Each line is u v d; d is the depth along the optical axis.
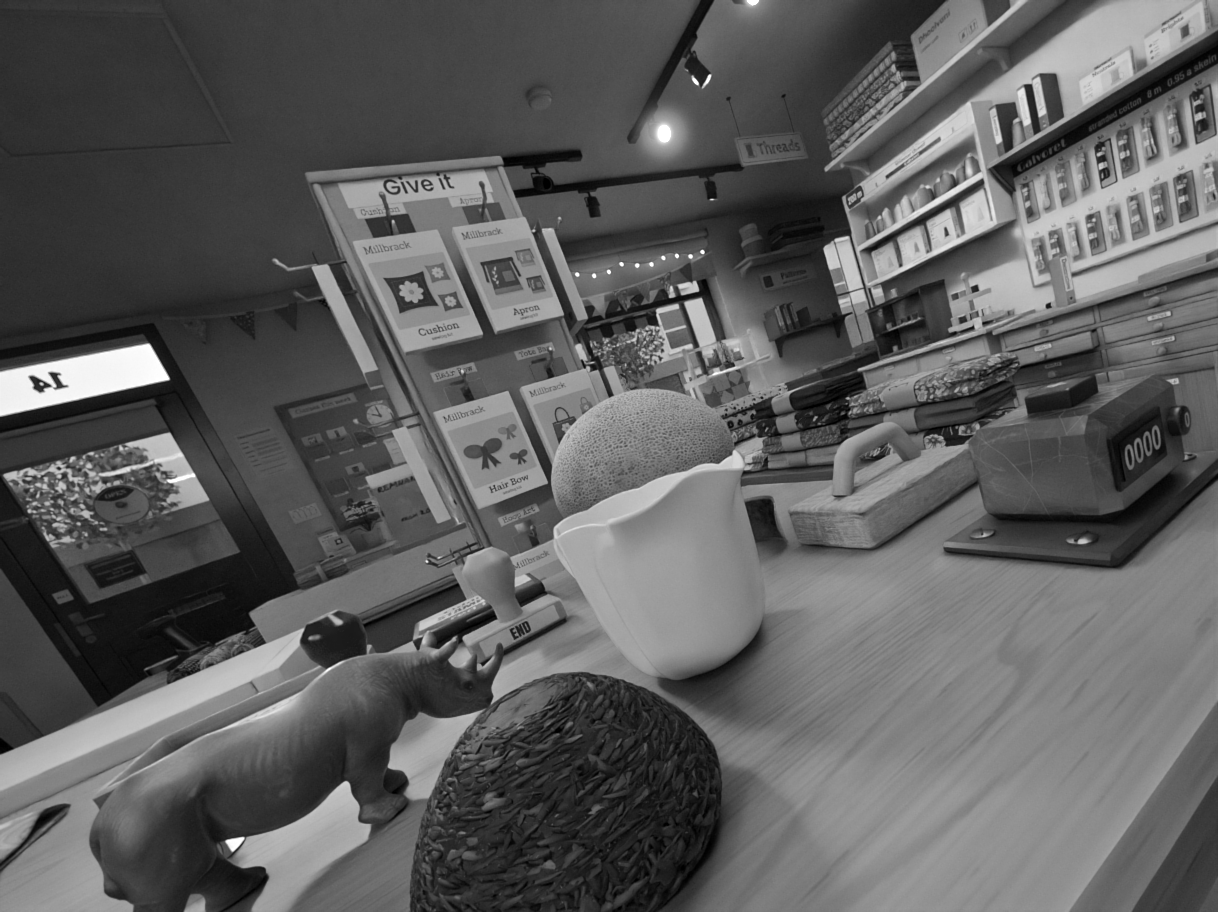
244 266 2.810
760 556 0.349
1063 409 0.225
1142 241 2.212
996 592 0.204
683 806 0.123
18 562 2.720
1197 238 2.088
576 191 3.299
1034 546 0.216
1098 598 0.178
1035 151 2.390
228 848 0.213
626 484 0.375
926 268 3.064
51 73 1.474
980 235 2.703
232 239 2.549
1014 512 0.239
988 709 0.147
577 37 2.076
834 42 2.720
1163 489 0.225
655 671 0.215
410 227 0.805
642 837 0.114
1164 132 2.029
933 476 0.311
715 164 3.624
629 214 3.936
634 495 0.265
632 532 0.184
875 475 0.340
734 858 0.129
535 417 0.891
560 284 0.983
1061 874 0.100
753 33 2.426
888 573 0.254
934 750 0.139
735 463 0.202
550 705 0.130
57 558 2.795
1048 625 0.173
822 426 0.720
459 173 0.874
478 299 0.893
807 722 0.168
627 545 0.188
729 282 4.751
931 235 2.851
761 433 0.824
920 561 0.255
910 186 2.938
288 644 0.549
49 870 0.262
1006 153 2.347
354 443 3.399
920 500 0.304
